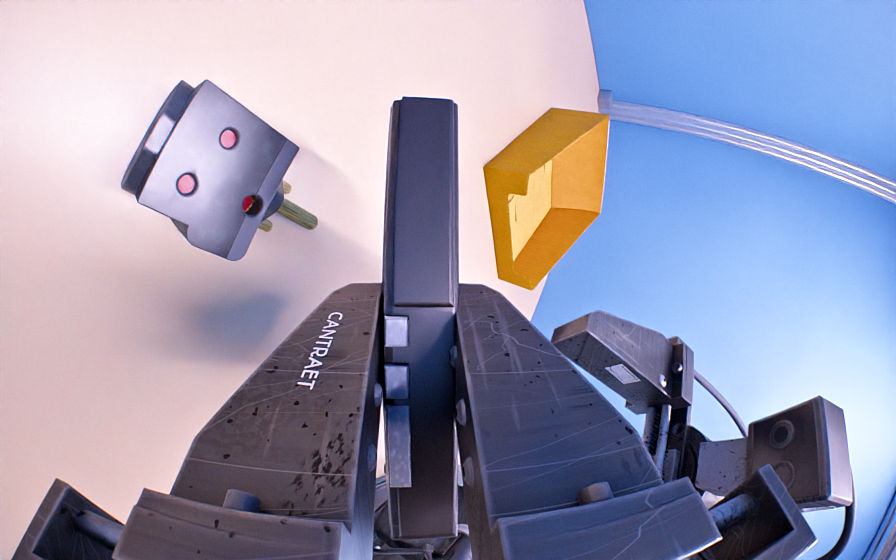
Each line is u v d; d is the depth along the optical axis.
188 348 0.162
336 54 0.183
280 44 0.150
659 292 0.633
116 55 0.084
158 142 0.089
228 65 0.132
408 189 0.087
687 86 0.563
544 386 0.066
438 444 0.084
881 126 0.275
